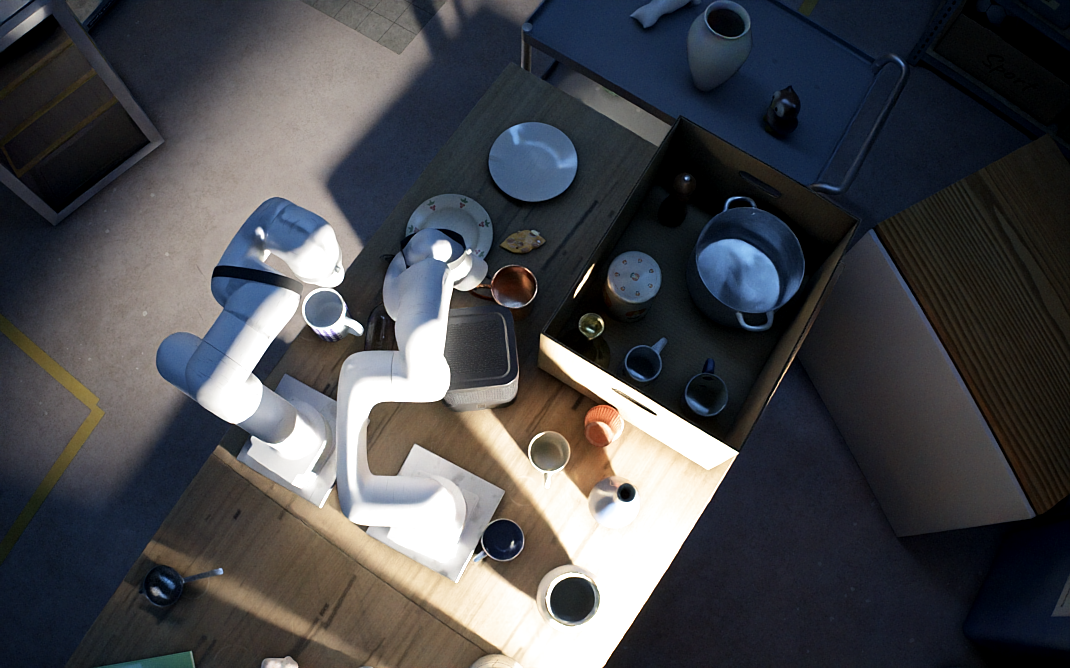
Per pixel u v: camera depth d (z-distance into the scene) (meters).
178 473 2.551
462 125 1.849
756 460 2.549
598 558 1.608
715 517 2.506
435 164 1.824
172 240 2.753
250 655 1.561
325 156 2.825
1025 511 1.758
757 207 1.704
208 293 2.702
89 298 2.703
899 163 2.809
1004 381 1.807
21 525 2.503
